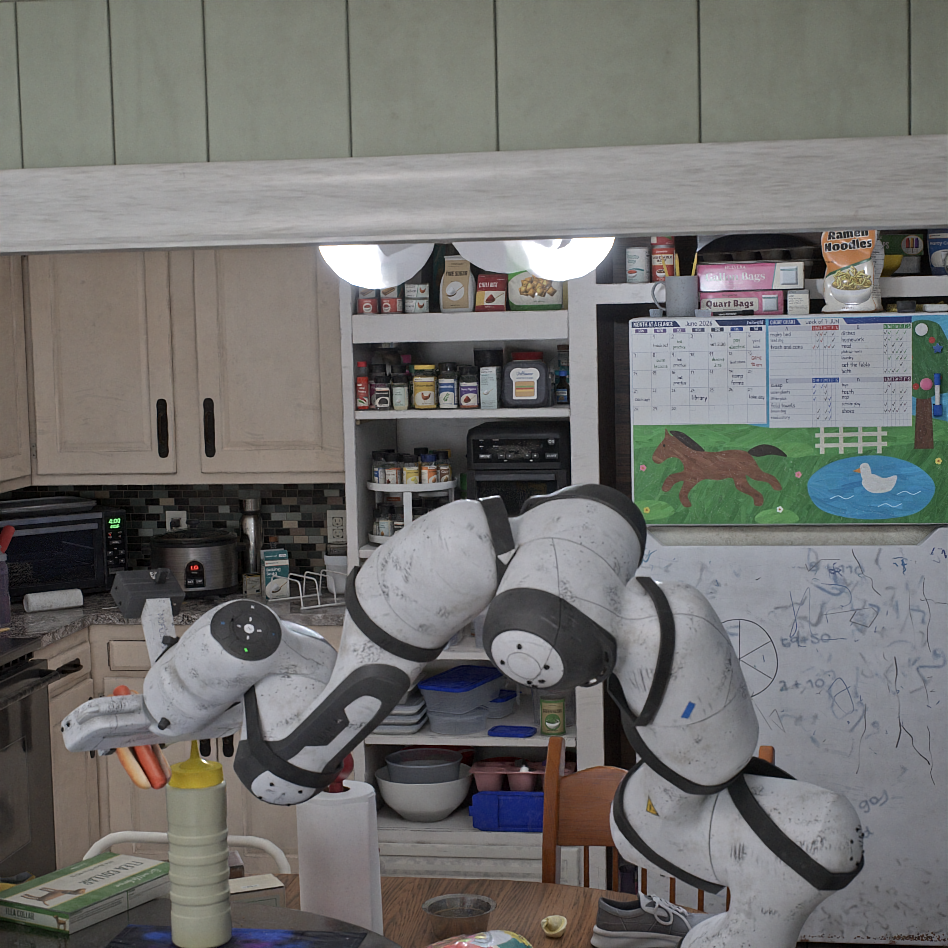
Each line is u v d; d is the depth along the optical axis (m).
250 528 6.121
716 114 1.866
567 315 5.357
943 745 5.028
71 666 5.513
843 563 5.026
